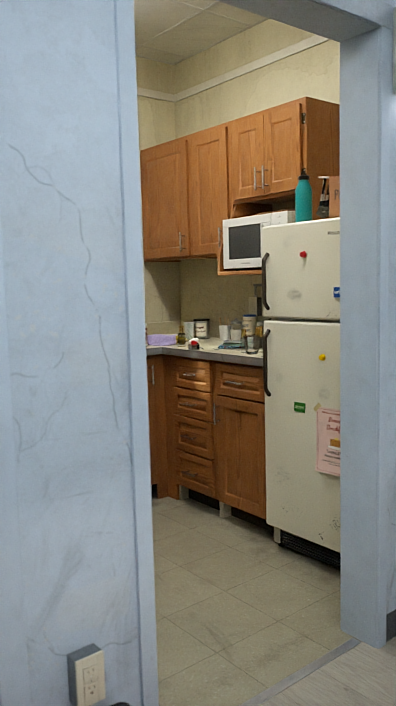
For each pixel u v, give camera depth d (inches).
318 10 70.77
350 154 80.78
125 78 54.03
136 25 140.57
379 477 81.86
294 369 107.45
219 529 126.82
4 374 49.02
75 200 52.37
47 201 50.82
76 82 51.70
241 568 109.33
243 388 122.55
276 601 97.77
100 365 54.96
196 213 144.76
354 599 86.79
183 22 139.43
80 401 53.96
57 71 50.59
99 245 54.08
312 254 102.07
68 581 54.43
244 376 122.00
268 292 110.70
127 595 58.46
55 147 50.93
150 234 160.28
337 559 106.34
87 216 53.17
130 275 55.71
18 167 49.11
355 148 80.10
